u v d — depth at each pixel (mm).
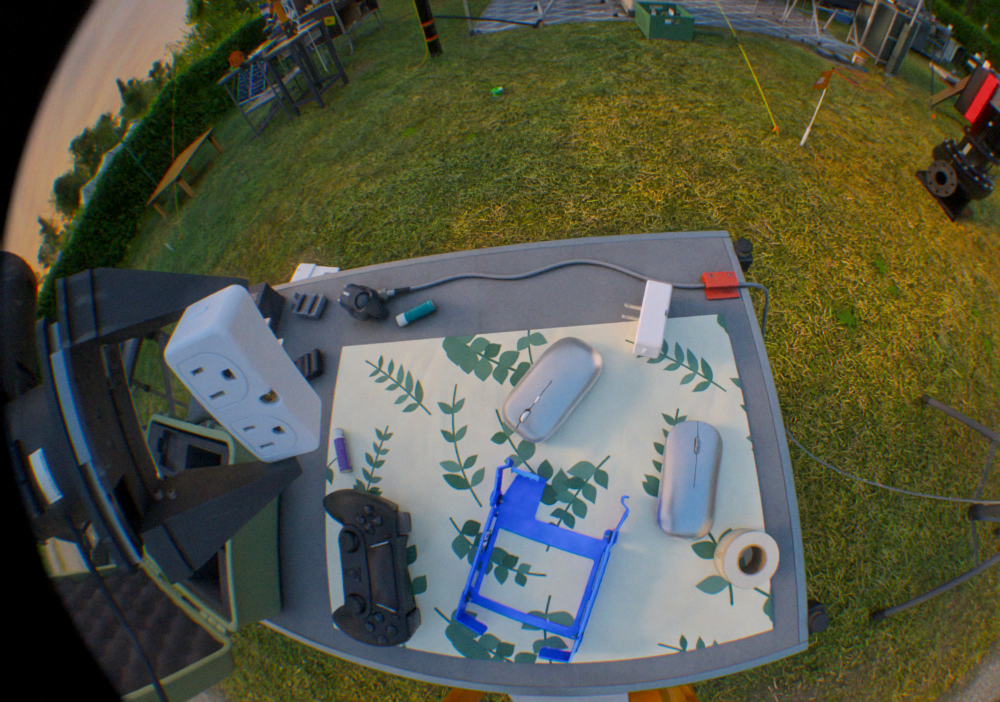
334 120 1742
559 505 296
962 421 694
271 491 95
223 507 75
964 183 1108
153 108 1261
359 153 1501
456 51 2065
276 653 525
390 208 1296
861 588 667
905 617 588
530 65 1820
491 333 371
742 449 314
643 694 255
